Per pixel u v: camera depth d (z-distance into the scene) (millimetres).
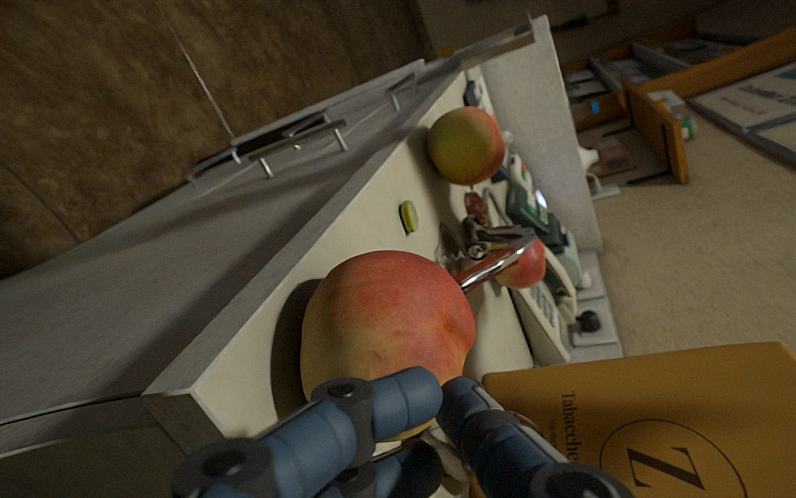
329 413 100
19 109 918
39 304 455
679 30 2825
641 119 1641
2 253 833
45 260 878
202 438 159
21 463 193
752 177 1183
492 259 346
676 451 311
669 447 315
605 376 391
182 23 1357
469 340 195
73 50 1039
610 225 1247
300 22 2048
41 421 204
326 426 97
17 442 196
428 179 439
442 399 122
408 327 163
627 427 340
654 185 1350
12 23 967
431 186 443
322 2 2317
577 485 86
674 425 327
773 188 1107
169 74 1264
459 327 188
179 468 80
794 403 317
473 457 113
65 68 1011
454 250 464
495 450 104
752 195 1112
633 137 1759
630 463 315
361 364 161
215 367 157
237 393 163
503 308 621
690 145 1496
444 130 425
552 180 1071
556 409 380
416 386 116
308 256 222
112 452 179
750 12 2785
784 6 2557
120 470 185
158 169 1157
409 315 165
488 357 489
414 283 173
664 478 299
